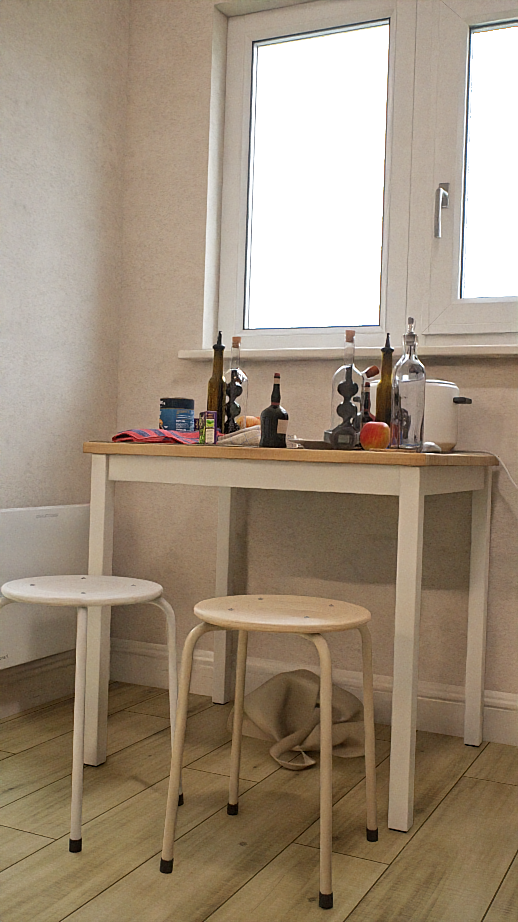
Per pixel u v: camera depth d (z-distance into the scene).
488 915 1.524
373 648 2.608
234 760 1.896
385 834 1.834
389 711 2.571
